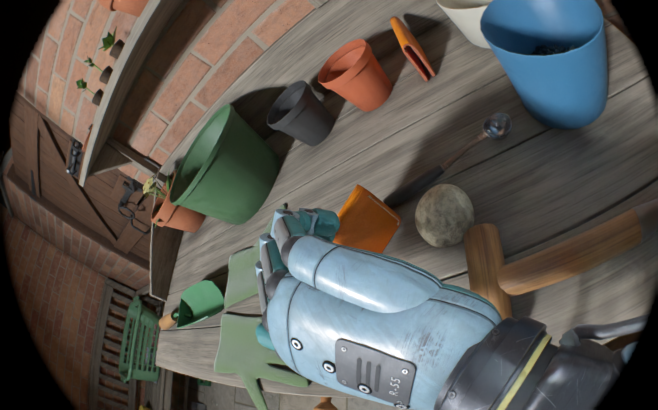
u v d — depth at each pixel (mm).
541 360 82
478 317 108
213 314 465
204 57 556
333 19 472
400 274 128
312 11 464
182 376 2008
